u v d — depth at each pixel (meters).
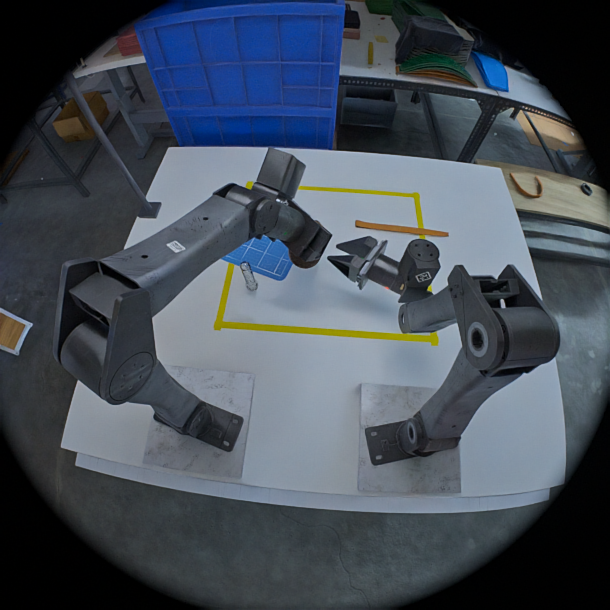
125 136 2.160
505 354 0.259
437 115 2.202
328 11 0.623
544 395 0.604
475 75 1.164
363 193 0.858
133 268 0.245
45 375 1.367
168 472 0.558
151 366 0.284
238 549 1.064
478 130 1.277
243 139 1.037
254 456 0.572
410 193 0.857
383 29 1.366
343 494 0.541
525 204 1.208
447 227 0.803
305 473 0.557
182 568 1.023
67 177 1.700
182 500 1.144
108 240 1.718
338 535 1.085
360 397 0.609
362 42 1.278
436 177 0.886
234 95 0.878
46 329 1.476
